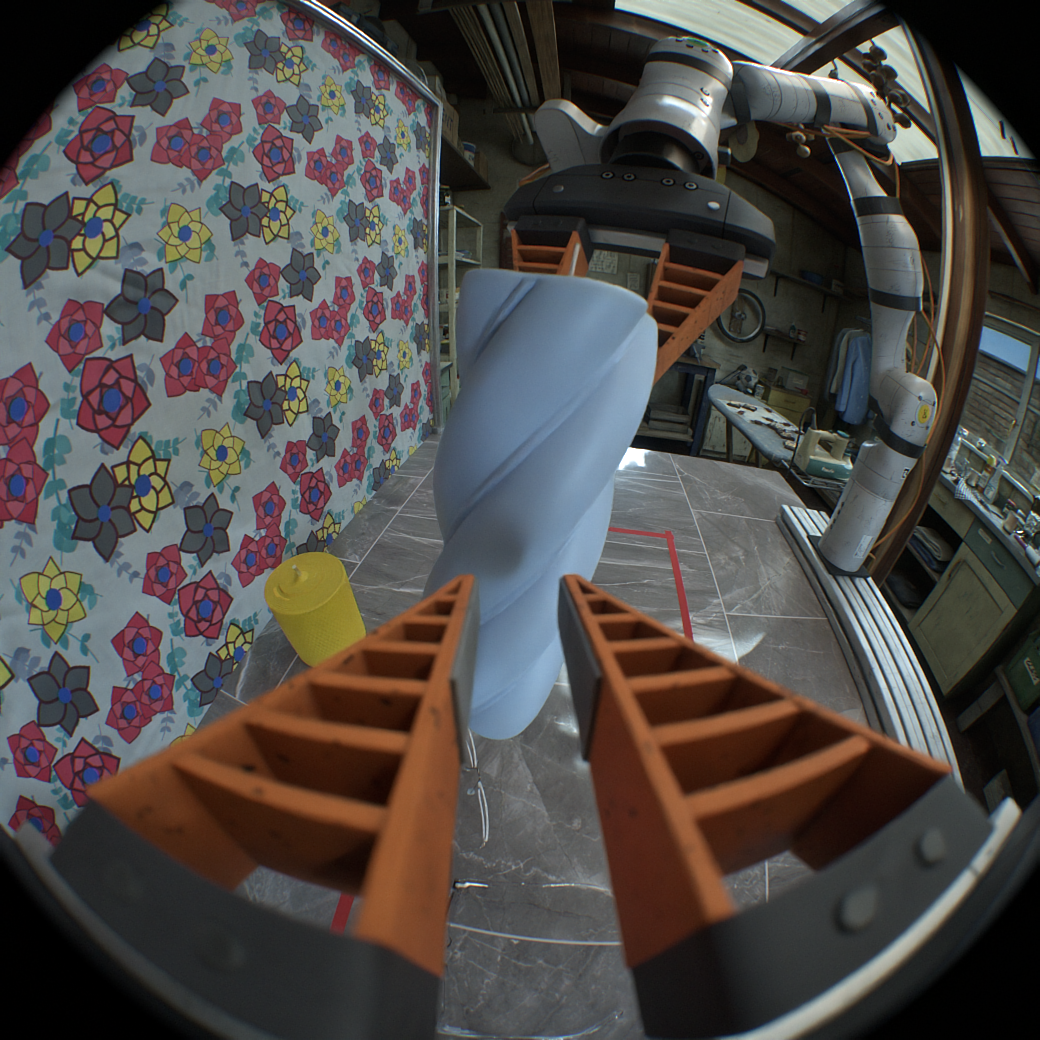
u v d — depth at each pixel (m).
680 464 0.844
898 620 1.412
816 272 2.270
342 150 0.329
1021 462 1.100
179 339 0.228
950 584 1.007
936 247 0.942
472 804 0.267
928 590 1.468
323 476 0.521
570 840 0.239
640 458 0.858
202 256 0.216
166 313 0.202
